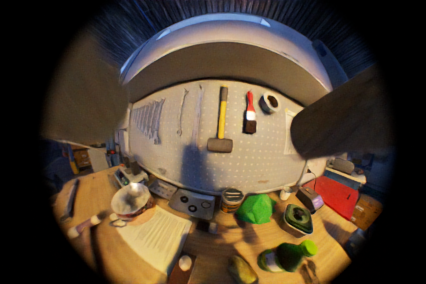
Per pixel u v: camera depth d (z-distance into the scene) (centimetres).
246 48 10.5
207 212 26.2
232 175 37.3
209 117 35.5
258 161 35.5
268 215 17.7
